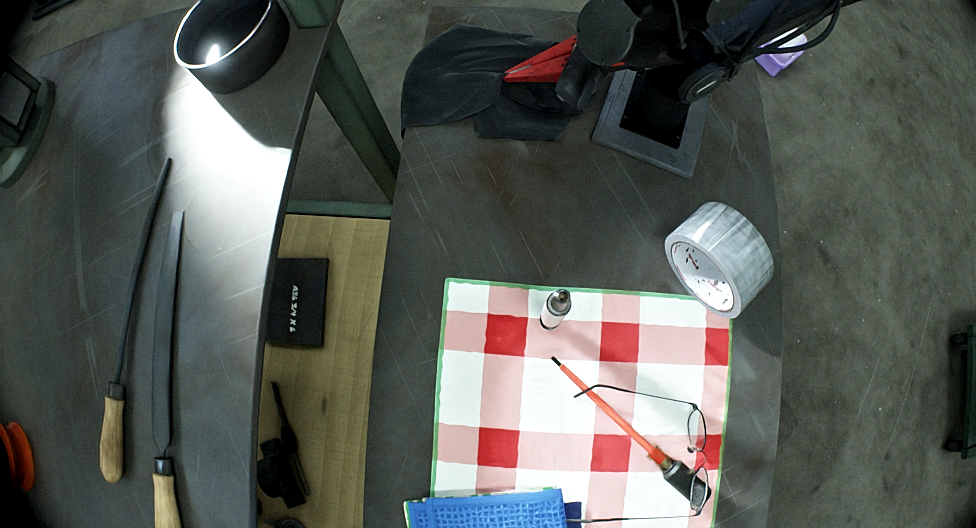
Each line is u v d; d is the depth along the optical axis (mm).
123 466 354
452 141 585
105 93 472
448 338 528
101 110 465
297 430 1023
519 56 598
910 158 1397
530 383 515
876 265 1301
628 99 577
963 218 1335
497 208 563
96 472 354
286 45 468
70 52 505
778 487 1150
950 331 1230
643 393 509
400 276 546
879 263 1302
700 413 481
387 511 482
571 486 486
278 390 1046
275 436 1019
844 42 1526
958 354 1206
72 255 416
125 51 489
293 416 1031
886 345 1235
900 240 1319
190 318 397
